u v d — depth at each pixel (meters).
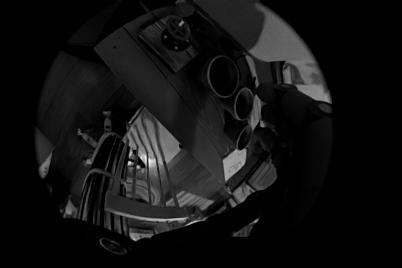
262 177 0.628
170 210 0.408
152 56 0.214
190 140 0.375
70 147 0.671
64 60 0.347
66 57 0.347
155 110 0.281
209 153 0.451
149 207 0.343
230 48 0.272
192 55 0.224
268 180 0.578
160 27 0.158
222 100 0.335
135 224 1.719
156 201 1.581
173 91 0.280
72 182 0.764
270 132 0.054
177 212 0.421
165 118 0.303
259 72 0.351
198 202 2.295
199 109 0.340
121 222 0.263
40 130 0.381
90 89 0.625
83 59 0.465
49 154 0.429
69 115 0.582
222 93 0.257
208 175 1.879
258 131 0.531
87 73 0.548
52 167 0.550
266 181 0.585
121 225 0.251
